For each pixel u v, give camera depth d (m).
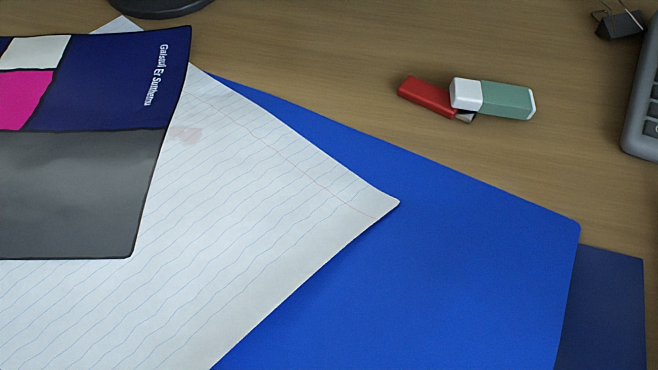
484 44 0.410
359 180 0.324
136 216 0.297
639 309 0.282
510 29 0.419
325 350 0.247
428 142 0.354
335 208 0.305
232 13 0.437
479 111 0.358
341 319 0.254
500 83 0.364
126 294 0.271
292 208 0.303
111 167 0.321
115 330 0.260
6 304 0.269
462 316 0.241
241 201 0.304
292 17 0.433
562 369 0.264
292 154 0.335
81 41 0.416
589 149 0.348
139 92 0.379
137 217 0.297
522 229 0.302
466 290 0.251
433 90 0.371
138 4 0.432
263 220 0.295
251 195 0.307
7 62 0.402
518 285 0.260
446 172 0.337
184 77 0.389
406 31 0.420
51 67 0.397
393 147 0.351
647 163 0.341
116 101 0.373
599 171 0.338
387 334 0.243
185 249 0.285
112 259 0.282
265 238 0.288
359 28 0.423
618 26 0.402
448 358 0.230
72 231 0.292
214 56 0.407
